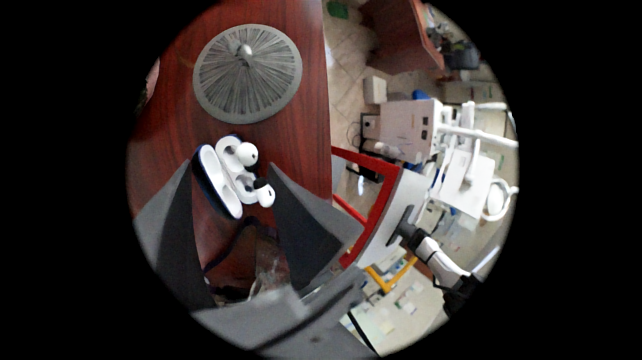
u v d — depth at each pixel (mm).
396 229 395
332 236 51
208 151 66
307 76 113
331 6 670
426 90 1823
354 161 464
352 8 746
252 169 67
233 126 98
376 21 693
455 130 519
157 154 61
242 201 94
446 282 116
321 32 97
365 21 805
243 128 103
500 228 1003
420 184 389
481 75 1020
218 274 128
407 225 376
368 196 1761
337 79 1030
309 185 156
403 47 645
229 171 83
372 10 638
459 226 2408
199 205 99
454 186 486
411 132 779
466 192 413
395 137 925
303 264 66
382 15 600
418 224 3609
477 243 1677
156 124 53
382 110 969
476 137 390
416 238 314
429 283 2203
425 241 267
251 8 54
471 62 558
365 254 355
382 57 874
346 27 841
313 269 61
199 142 85
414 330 1044
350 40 921
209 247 113
